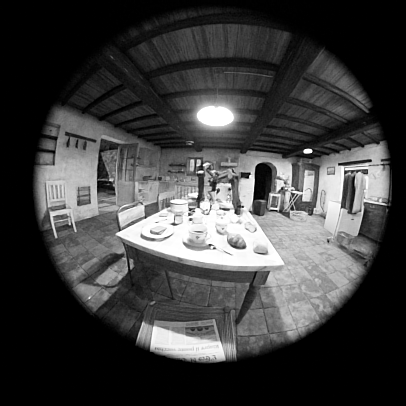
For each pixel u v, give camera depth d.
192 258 0.387
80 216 1.391
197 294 0.735
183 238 0.504
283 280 0.833
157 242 0.460
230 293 0.760
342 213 1.422
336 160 2.455
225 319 0.289
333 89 0.594
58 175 0.906
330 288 0.485
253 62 0.709
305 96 0.994
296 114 1.483
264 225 2.510
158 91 1.266
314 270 0.834
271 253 0.419
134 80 0.775
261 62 0.696
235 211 0.979
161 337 0.161
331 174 2.707
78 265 0.524
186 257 0.389
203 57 0.740
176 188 4.091
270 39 0.415
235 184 1.011
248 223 0.739
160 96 1.299
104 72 0.604
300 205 3.525
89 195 1.633
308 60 0.386
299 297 0.554
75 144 1.191
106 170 5.308
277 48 0.489
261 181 8.949
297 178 3.610
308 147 2.380
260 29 0.343
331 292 0.435
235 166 4.109
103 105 1.235
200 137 3.330
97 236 1.173
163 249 0.416
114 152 5.149
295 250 1.362
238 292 0.767
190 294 0.726
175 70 0.858
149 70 0.832
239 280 0.415
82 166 1.447
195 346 0.149
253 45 0.527
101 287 0.470
